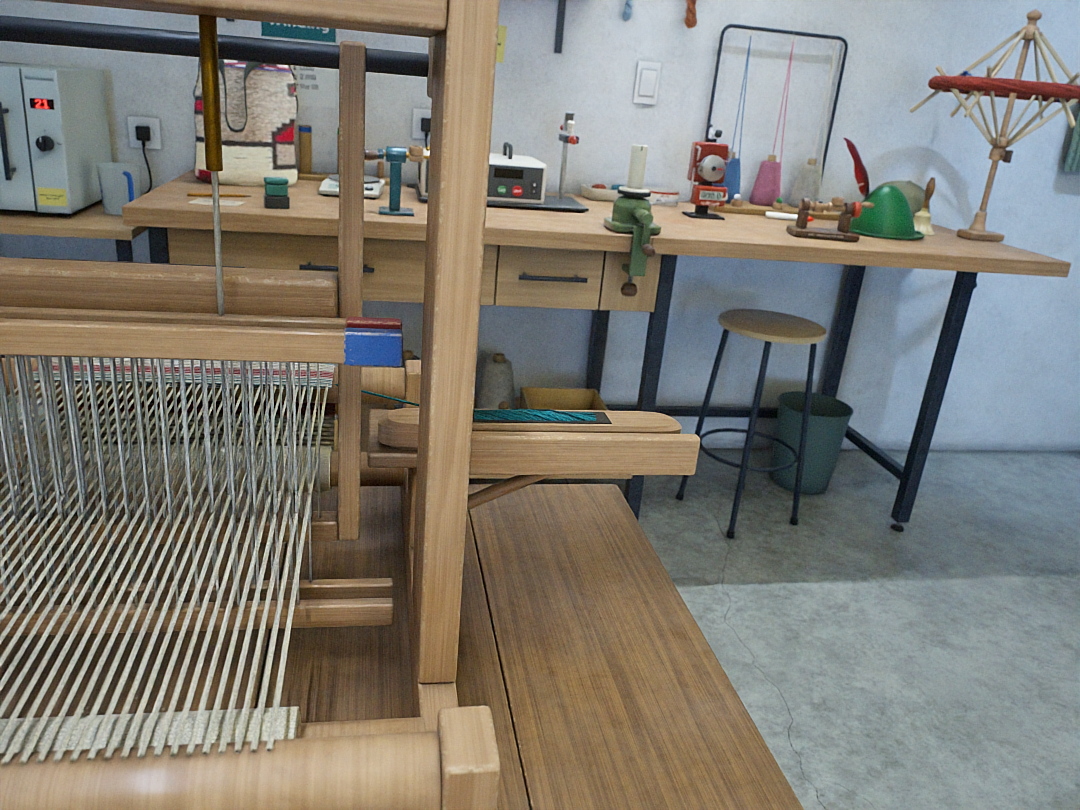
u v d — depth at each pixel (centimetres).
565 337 276.2
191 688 38.5
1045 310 304.4
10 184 190.1
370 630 67.9
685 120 256.6
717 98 255.7
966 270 211.3
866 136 268.3
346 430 60.2
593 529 86.8
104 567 72.8
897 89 264.3
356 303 56.9
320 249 192.6
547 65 243.8
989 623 210.3
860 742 166.3
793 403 281.9
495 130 248.1
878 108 265.6
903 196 227.4
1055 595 225.8
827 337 293.0
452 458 48.6
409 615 66.8
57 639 40.9
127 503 52.5
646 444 66.8
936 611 213.5
